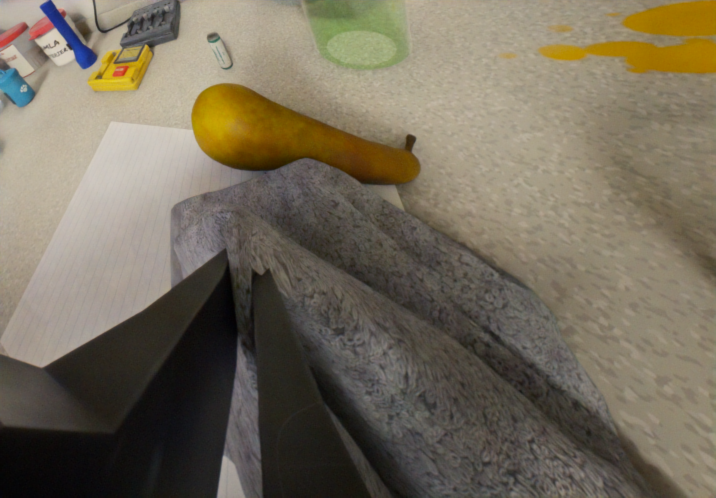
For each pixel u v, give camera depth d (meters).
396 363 0.060
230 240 0.069
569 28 0.158
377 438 0.062
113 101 0.337
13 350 0.164
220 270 0.065
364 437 0.066
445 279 0.098
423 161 0.142
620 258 0.094
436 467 0.056
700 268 0.086
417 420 0.057
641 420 0.074
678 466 0.068
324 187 0.121
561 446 0.058
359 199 0.126
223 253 0.071
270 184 0.143
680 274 0.087
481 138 0.138
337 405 0.069
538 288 0.097
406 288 0.095
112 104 0.332
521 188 0.118
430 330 0.072
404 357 0.061
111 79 0.343
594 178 0.111
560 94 0.137
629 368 0.080
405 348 0.063
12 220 0.255
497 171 0.126
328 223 0.115
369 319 0.064
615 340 0.084
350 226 0.109
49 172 0.285
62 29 0.439
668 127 0.112
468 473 0.054
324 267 0.075
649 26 0.141
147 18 0.448
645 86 0.124
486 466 0.054
